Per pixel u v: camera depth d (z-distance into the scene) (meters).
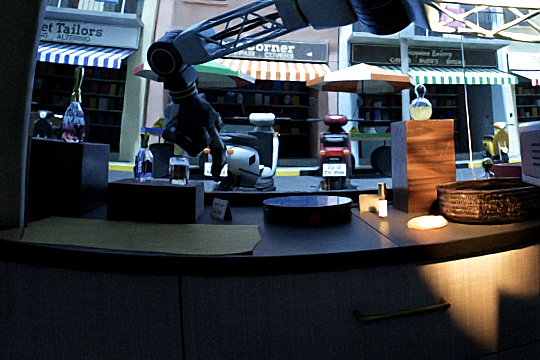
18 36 0.538
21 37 0.545
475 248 0.732
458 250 0.720
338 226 0.866
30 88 0.500
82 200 0.757
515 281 0.752
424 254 0.696
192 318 0.536
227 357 0.533
